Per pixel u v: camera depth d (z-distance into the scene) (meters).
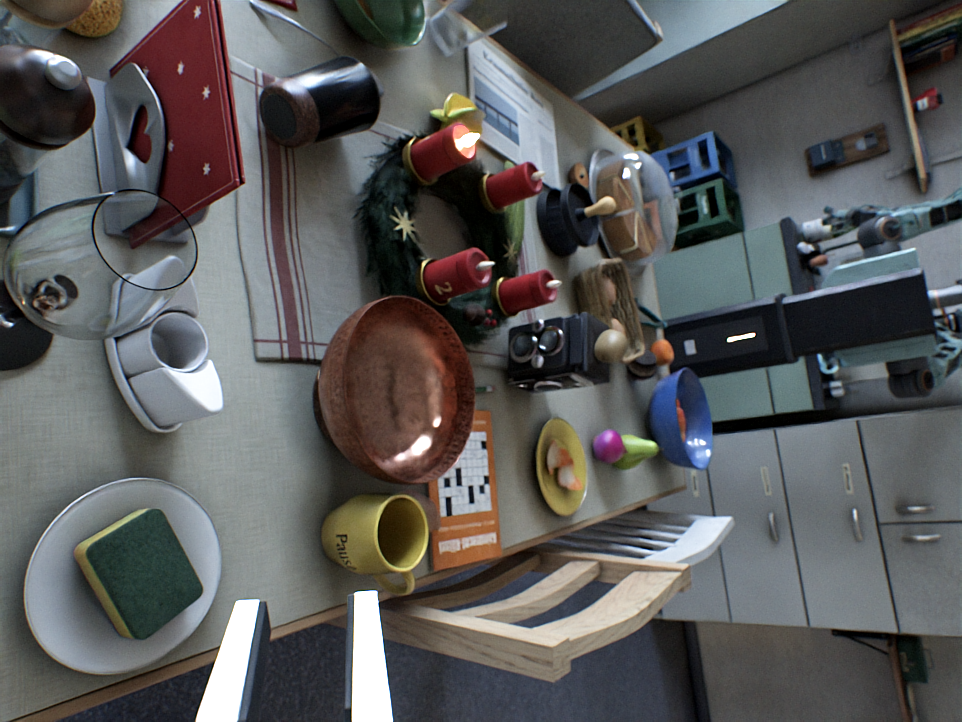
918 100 2.657
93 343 0.529
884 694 2.758
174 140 0.518
